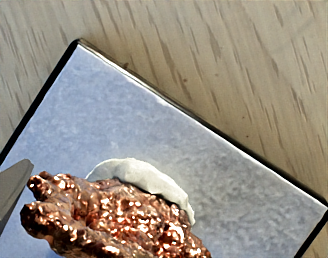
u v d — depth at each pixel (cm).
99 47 22.1
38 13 21.9
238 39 22.1
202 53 22.2
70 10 21.9
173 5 21.9
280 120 22.5
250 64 22.2
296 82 22.3
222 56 22.2
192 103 22.4
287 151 22.7
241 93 22.4
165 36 22.1
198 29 22.1
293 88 22.4
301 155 22.7
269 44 22.2
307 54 22.2
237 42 22.1
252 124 22.5
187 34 22.1
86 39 22.1
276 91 22.4
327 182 22.8
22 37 22.0
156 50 22.1
